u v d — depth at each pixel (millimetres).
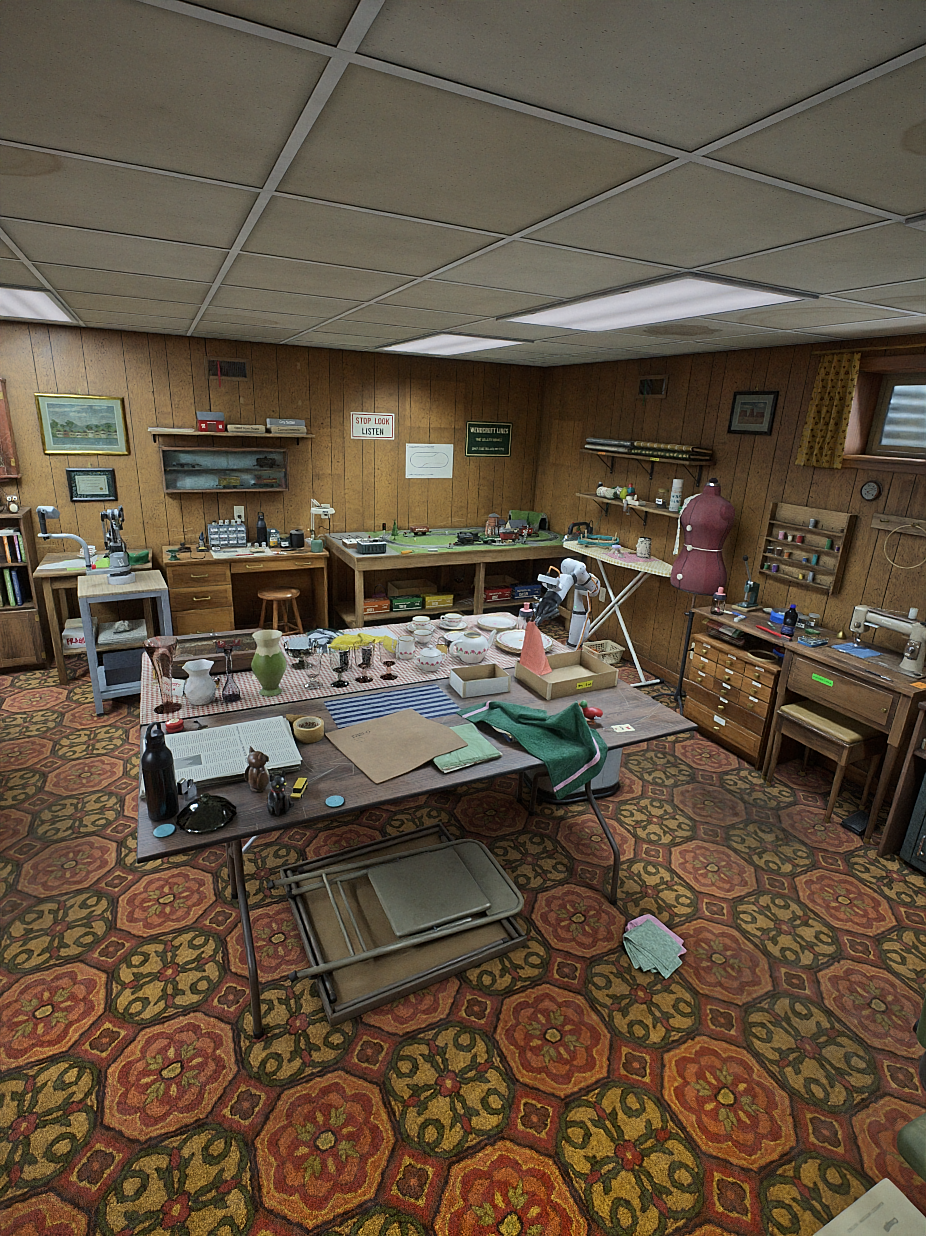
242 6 712
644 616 4567
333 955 2060
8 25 768
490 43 762
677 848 2673
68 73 876
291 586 4687
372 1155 1522
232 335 4067
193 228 1624
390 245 1706
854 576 3137
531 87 859
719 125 944
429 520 5359
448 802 2922
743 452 3659
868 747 2829
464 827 2749
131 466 4263
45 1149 1506
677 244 1577
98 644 4045
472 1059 1760
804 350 3259
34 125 1048
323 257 1873
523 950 2127
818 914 2343
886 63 764
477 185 1234
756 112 901
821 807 3009
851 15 682
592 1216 1424
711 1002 1966
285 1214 1404
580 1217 1421
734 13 687
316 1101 1636
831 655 2874
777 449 3457
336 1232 1377
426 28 738
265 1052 1754
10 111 1000
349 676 2468
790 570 3441
